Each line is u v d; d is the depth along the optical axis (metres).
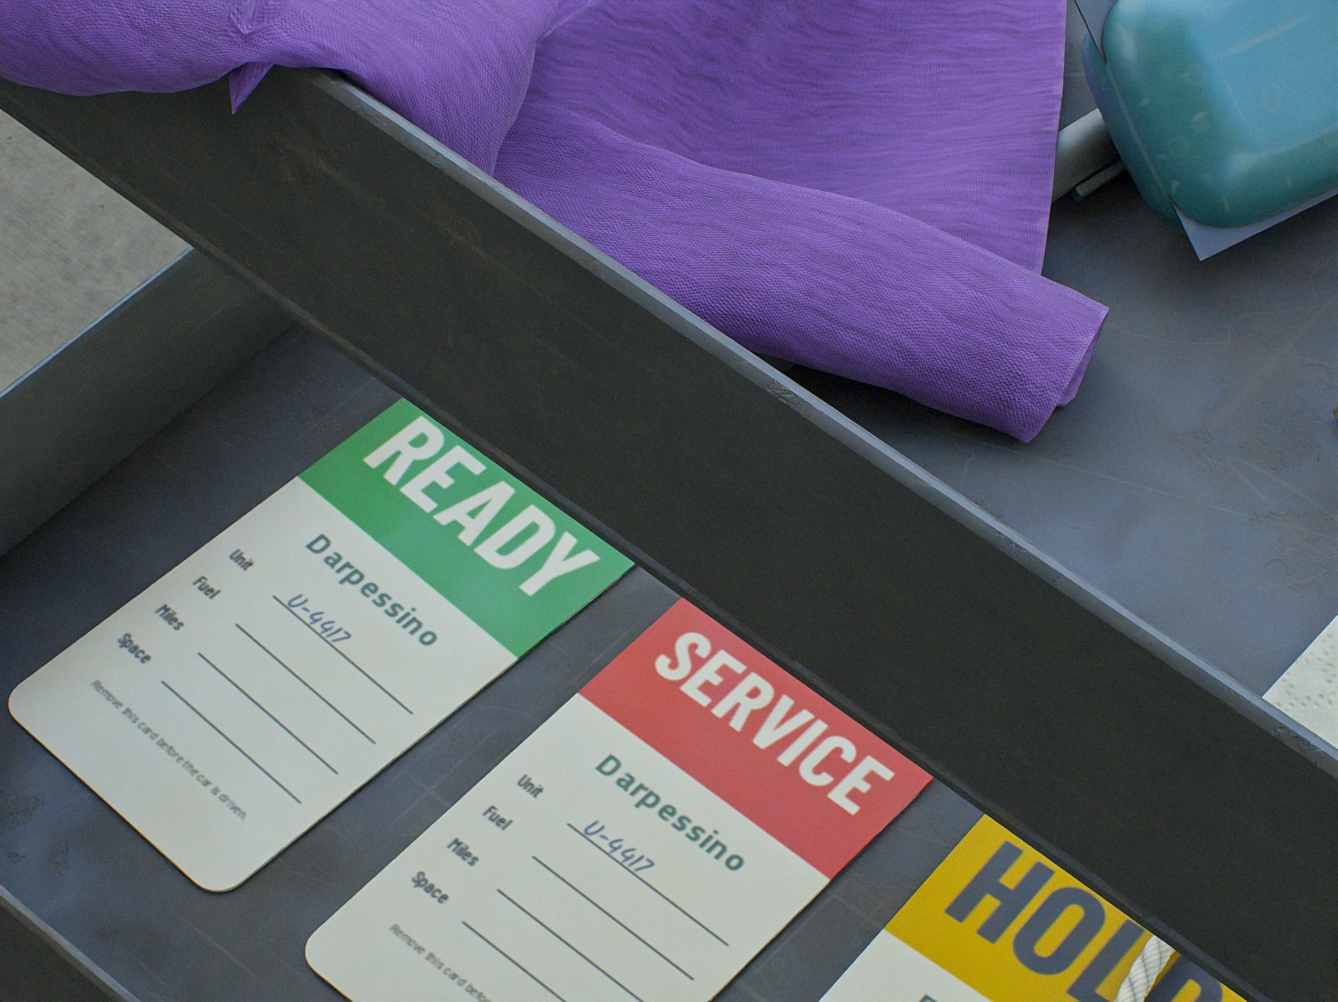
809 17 0.653
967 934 0.990
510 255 0.559
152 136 0.615
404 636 1.046
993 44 0.655
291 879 0.998
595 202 0.610
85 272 1.843
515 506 1.074
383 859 1.002
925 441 0.603
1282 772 0.502
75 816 1.009
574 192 0.612
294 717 1.028
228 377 1.103
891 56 0.653
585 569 1.061
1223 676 0.502
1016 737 0.543
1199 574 0.587
